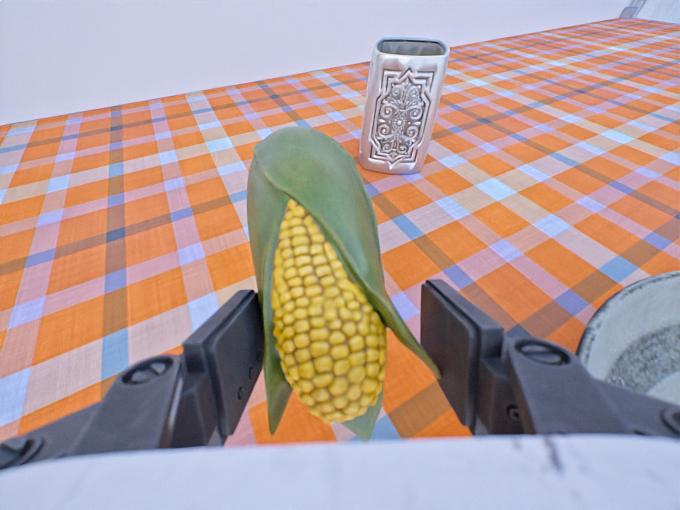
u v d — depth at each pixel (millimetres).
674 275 122
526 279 202
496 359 60
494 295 193
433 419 144
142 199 268
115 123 380
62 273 208
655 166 302
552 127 366
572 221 244
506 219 246
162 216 251
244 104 423
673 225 240
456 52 614
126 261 216
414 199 266
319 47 506
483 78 498
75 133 361
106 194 273
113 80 400
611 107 409
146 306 189
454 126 370
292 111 405
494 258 216
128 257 218
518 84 476
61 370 161
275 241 90
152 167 306
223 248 224
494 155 319
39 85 368
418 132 257
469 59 578
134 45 386
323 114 397
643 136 349
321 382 73
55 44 350
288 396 96
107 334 175
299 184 94
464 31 634
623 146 332
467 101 427
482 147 332
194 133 359
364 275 82
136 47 388
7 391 153
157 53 403
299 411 146
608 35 717
